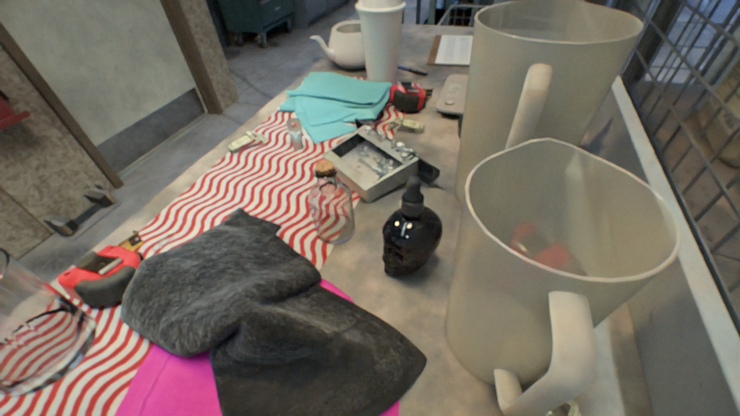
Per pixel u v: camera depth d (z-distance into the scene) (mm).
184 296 308
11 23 1446
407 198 289
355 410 254
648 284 293
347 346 270
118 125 1963
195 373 281
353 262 369
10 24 1443
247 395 264
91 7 1713
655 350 265
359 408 255
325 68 788
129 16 1896
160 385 276
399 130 570
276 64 3310
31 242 1606
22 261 1570
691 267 254
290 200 448
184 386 275
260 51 3612
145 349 305
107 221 1748
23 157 1512
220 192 466
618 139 420
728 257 353
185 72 2320
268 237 389
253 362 277
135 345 308
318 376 272
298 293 328
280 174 491
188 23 2168
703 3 4314
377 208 431
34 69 1476
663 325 262
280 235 402
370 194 427
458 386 273
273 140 560
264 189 467
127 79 1958
